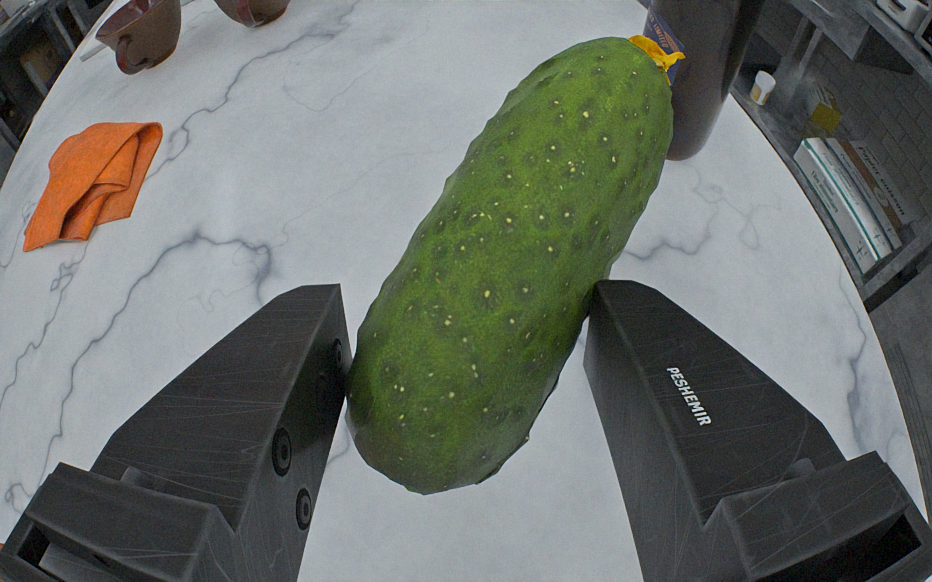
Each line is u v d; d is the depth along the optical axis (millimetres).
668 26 182
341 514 179
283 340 89
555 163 96
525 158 98
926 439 710
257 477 58
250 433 66
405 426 92
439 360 92
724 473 54
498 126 109
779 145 1234
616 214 106
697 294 219
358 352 104
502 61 307
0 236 271
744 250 231
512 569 166
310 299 104
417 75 302
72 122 337
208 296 228
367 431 98
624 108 100
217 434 65
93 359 212
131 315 225
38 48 1350
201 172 272
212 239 245
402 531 175
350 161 266
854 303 211
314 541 173
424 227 110
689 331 88
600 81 100
